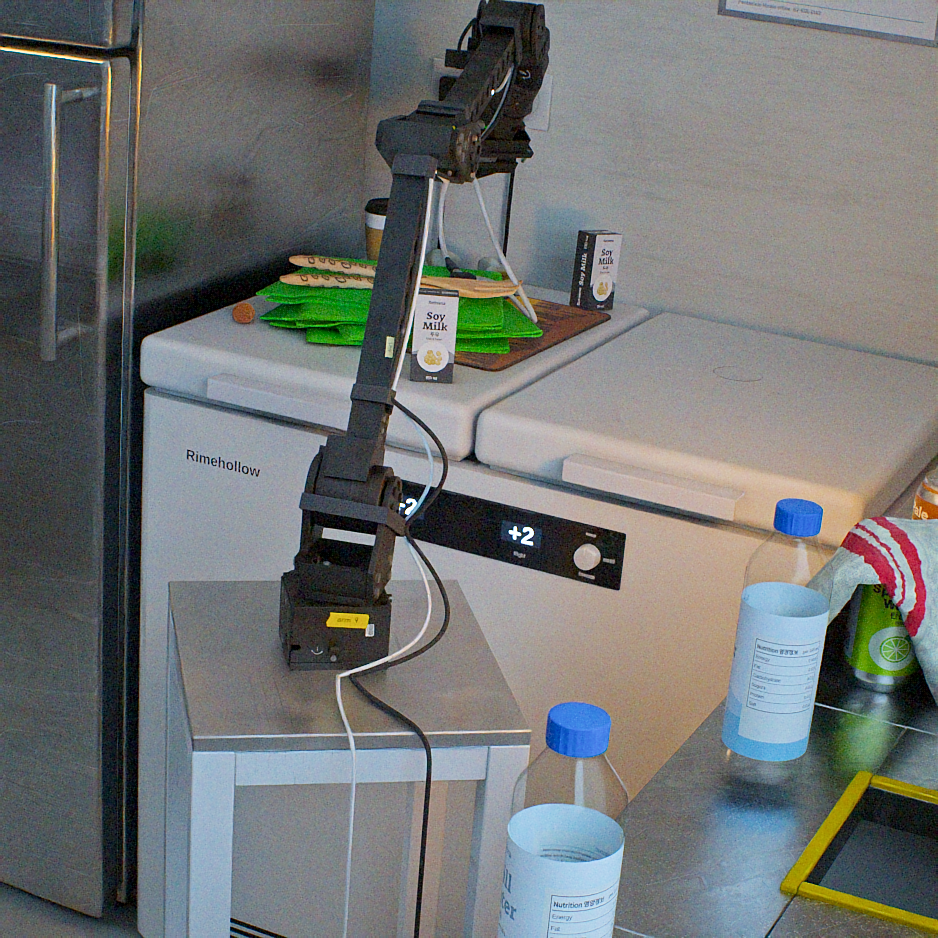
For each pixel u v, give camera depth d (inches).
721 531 85.24
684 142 109.65
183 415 95.76
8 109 94.18
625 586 88.09
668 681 88.61
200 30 97.01
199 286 102.74
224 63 99.73
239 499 95.82
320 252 113.63
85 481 99.01
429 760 70.05
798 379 97.40
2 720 106.69
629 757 90.70
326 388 91.50
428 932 89.47
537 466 87.93
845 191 106.51
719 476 84.30
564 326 102.45
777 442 87.67
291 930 102.88
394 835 97.97
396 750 71.26
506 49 88.98
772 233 109.06
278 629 78.37
